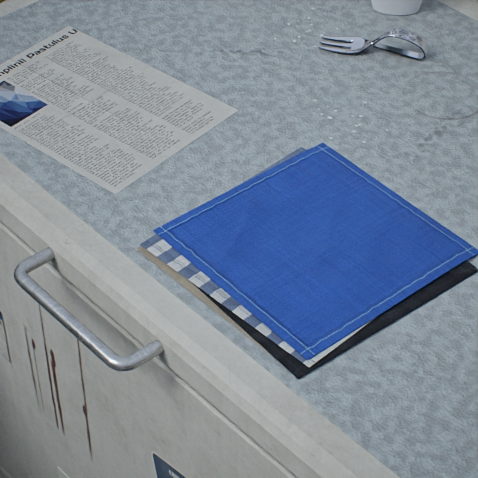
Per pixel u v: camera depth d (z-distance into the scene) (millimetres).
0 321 1317
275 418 961
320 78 1289
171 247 1095
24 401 1376
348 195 1143
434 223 1118
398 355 1004
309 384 982
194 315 1040
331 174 1166
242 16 1377
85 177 1172
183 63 1310
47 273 1165
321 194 1144
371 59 1315
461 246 1094
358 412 960
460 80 1286
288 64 1308
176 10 1387
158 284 1067
